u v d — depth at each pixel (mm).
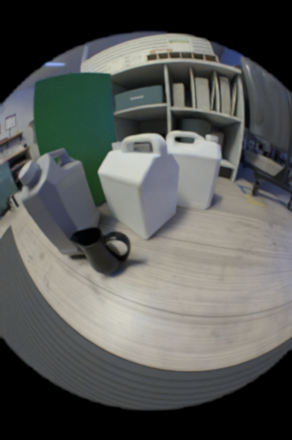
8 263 173
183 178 332
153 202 240
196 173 307
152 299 184
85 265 242
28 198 107
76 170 206
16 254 223
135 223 283
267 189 593
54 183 132
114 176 229
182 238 297
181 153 279
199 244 277
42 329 73
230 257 234
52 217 148
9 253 213
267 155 1666
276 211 362
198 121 456
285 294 89
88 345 90
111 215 390
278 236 244
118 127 670
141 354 94
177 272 226
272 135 238
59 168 150
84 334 111
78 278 212
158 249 276
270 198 473
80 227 218
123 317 155
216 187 537
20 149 628
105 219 375
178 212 382
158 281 214
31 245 278
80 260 252
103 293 191
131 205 247
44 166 121
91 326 130
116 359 77
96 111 223
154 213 263
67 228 182
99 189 412
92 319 143
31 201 112
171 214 340
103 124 276
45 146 171
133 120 819
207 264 231
